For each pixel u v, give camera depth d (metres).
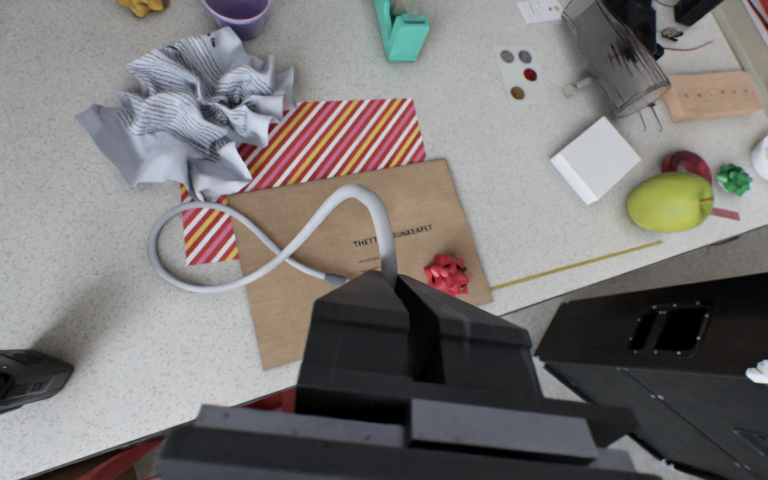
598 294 1.550
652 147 0.633
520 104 0.591
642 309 1.088
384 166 0.510
